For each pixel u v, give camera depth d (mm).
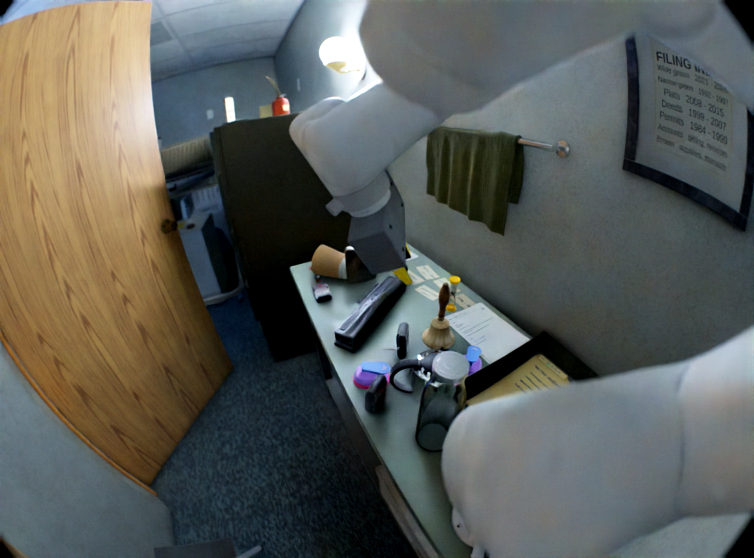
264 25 1877
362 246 355
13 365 291
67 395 536
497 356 605
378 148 221
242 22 1670
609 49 252
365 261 378
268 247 1275
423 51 78
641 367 374
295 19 1804
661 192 284
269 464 1057
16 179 305
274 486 964
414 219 1104
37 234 436
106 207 709
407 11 65
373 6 74
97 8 284
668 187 260
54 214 493
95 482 430
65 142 462
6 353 274
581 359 532
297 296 1465
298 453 1116
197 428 1182
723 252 183
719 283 197
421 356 527
